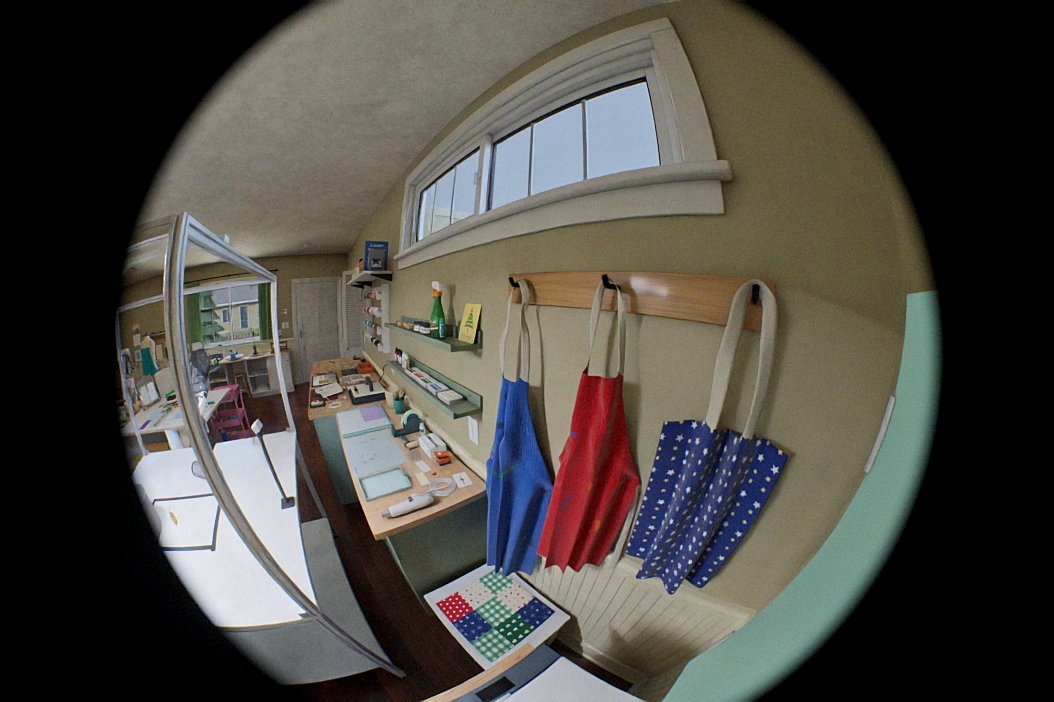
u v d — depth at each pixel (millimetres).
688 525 394
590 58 409
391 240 1689
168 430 527
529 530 770
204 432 171
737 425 367
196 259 1562
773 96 160
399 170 1460
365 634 535
